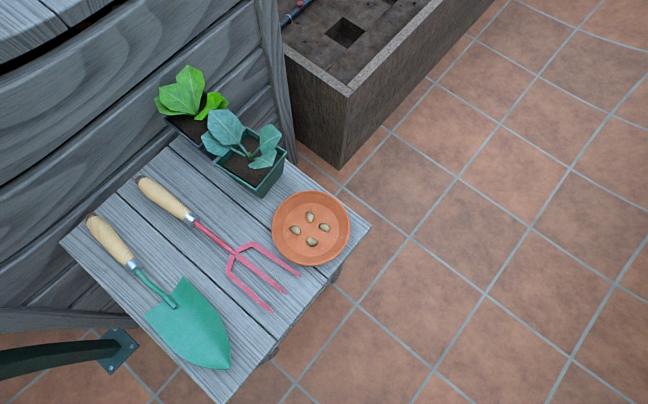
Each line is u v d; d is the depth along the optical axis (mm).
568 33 1523
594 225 1241
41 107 470
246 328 536
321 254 567
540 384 1073
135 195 607
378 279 1175
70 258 691
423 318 1135
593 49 1493
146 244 579
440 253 1205
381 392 1064
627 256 1206
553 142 1350
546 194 1279
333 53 986
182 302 542
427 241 1219
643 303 1157
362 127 1183
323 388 1066
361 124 1150
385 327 1125
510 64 1472
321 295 1156
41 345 830
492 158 1327
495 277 1179
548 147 1343
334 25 1025
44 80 453
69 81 475
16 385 1075
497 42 1510
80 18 441
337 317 1134
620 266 1194
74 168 566
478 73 1456
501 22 1547
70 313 788
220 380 512
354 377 1077
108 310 932
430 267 1189
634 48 1486
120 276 561
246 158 558
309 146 1318
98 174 613
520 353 1101
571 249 1212
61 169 549
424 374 1080
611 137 1357
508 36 1521
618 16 1539
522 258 1201
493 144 1346
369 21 1024
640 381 1087
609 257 1204
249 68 757
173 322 530
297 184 616
